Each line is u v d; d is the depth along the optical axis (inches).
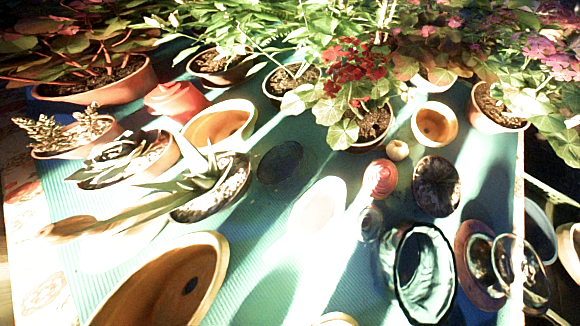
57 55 13.11
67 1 14.28
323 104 12.87
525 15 26.31
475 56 16.12
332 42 17.29
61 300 8.78
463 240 11.93
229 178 11.58
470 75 18.54
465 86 24.13
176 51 22.46
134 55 17.22
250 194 12.72
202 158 10.98
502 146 18.02
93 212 11.12
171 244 8.85
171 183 9.50
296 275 10.23
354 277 10.44
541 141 38.41
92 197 11.62
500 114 17.14
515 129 15.83
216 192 10.96
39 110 15.22
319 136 16.51
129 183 11.38
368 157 15.63
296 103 12.57
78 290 9.02
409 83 23.26
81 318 8.47
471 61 15.67
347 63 10.52
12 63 11.96
